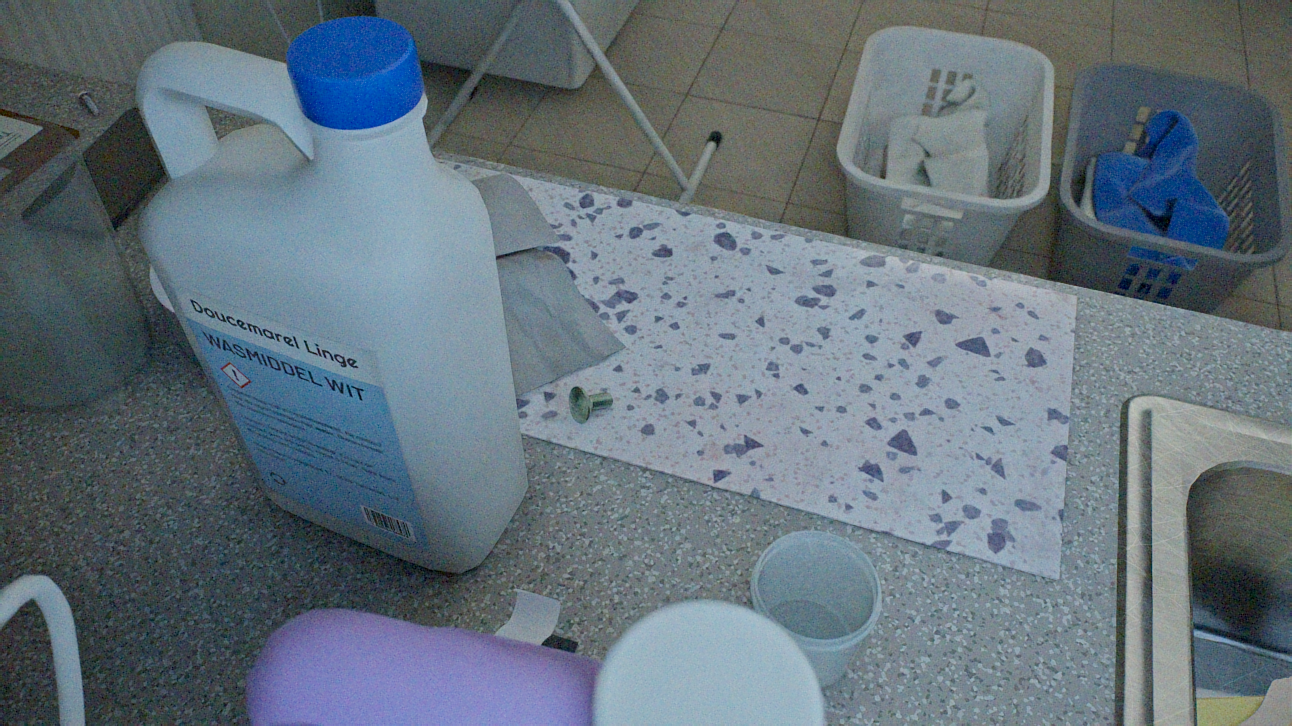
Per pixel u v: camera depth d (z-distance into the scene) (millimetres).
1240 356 671
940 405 638
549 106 2453
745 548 569
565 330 677
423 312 410
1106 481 602
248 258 412
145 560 563
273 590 550
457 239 418
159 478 600
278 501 574
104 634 532
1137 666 519
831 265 726
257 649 527
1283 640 701
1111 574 559
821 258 731
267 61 395
